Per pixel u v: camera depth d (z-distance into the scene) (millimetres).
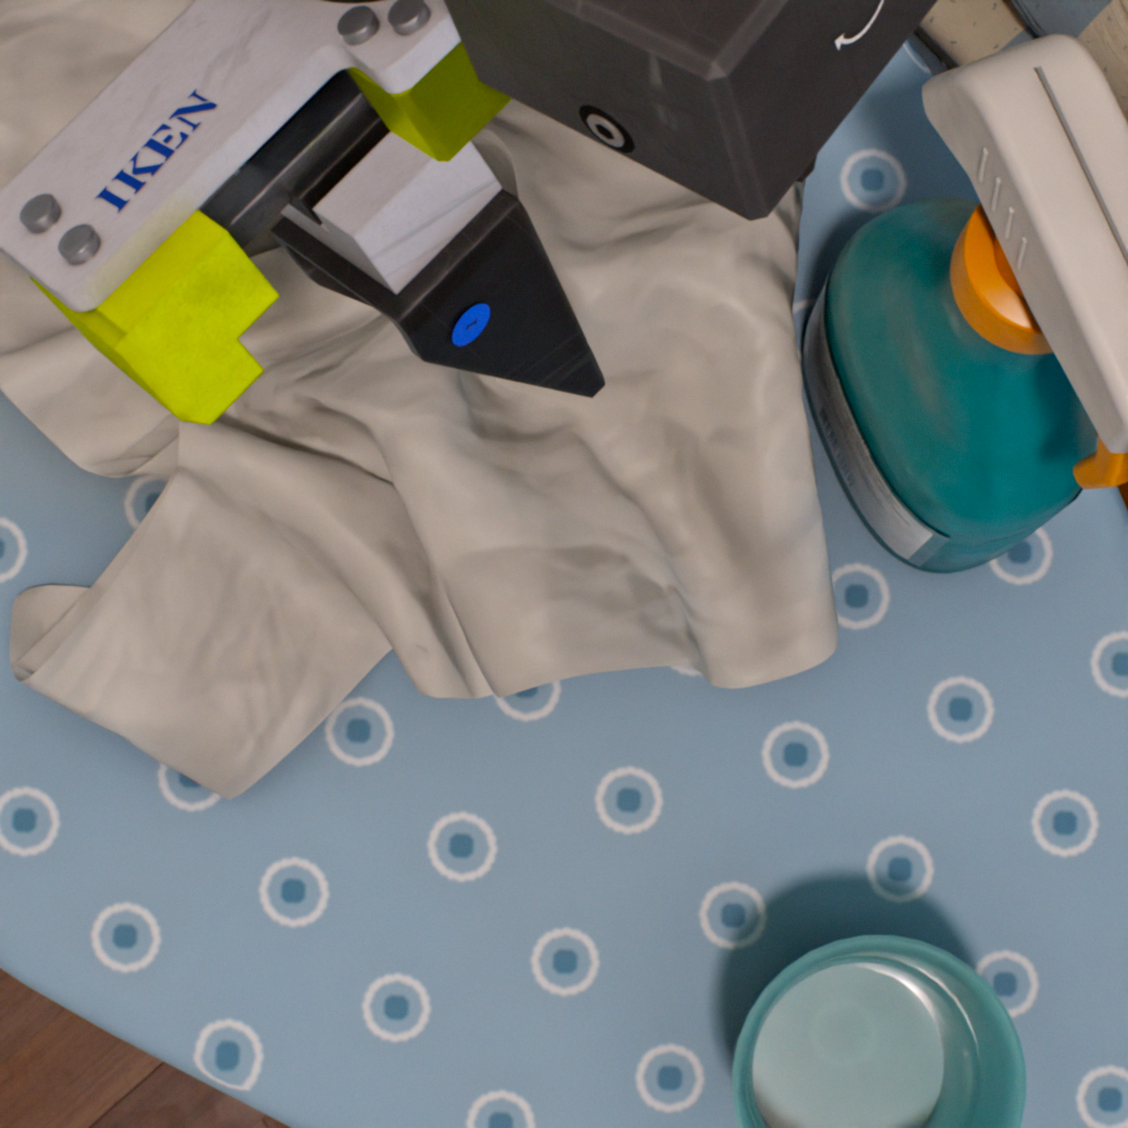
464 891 652
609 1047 647
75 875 651
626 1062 646
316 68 350
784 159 300
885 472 600
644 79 289
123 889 651
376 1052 646
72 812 653
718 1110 645
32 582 661
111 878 651
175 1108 1505
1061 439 560
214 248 344
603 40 288
